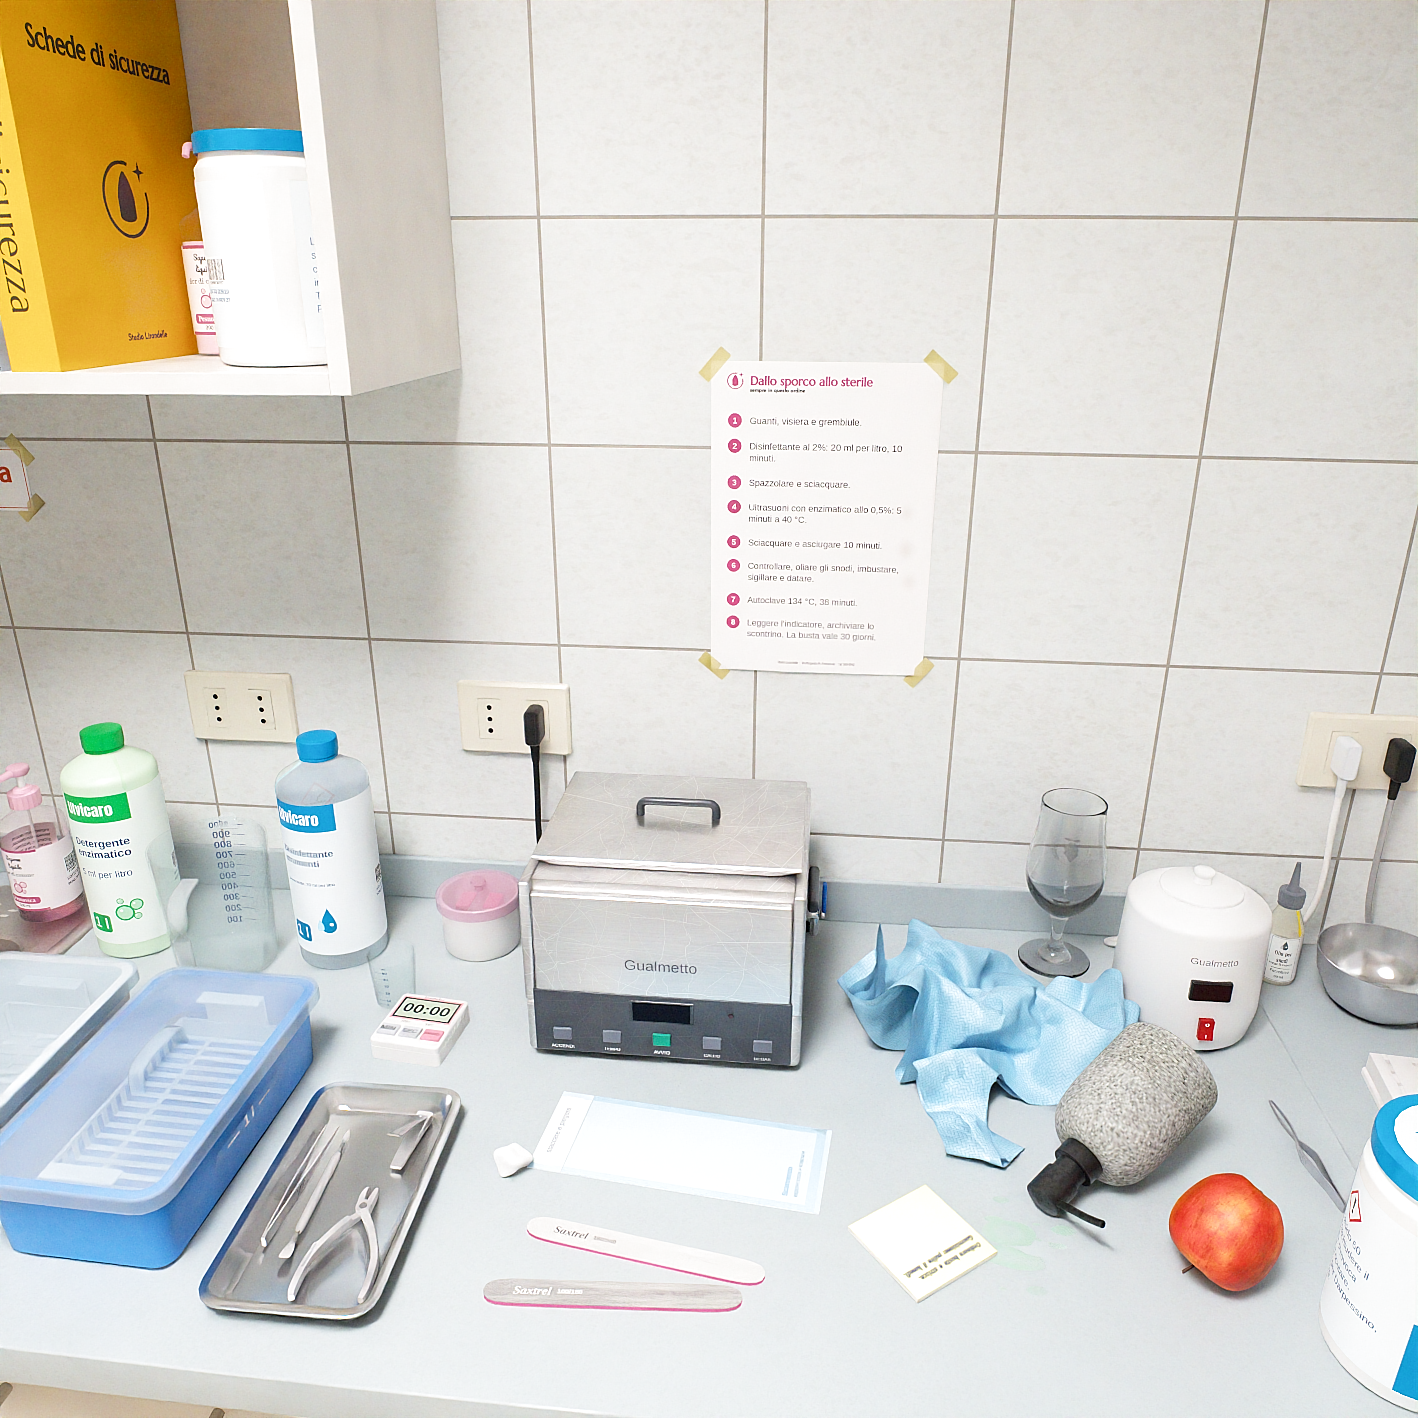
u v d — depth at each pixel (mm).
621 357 1030
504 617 1134
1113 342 982
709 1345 729
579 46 940
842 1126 919
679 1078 974
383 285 856
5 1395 774
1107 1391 697
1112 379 993
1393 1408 684
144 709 1215
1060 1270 784
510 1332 737
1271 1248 739
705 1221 826
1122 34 897
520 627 1136
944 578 1074
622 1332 738
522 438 1066
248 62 958
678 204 977
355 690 1181
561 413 1054
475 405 1059
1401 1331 667
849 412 1026
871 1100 948
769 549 1080
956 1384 702
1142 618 1068
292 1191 843
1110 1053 869
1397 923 1156
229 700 1190
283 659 1176
